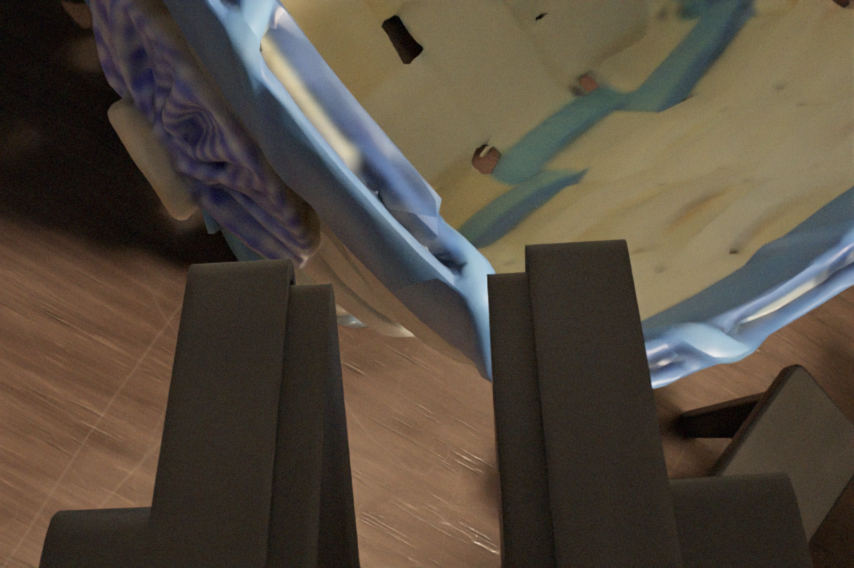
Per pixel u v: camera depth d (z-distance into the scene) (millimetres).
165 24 273
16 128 347
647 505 89
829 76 342
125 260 351
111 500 341
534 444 96
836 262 273
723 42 378
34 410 339
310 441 97
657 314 275
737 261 293
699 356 261
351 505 116
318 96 246
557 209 350
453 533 367
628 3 397
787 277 269
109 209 351
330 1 374
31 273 343
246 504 92
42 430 339
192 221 358
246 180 278
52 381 341
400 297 261
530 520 91
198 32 249
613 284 104
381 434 365
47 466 338
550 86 388
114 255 350
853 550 404
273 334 103
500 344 103
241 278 107
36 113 349
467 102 381
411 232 251
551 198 357
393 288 260
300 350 104
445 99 380
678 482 104
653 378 258
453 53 383
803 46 356
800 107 340
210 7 241
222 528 90
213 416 97
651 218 319
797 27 360
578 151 372
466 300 249
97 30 297
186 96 269
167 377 350
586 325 101
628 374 97
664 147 353
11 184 345
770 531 99
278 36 245
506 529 91
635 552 87
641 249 313
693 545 99
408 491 365
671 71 379
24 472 336
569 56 391
